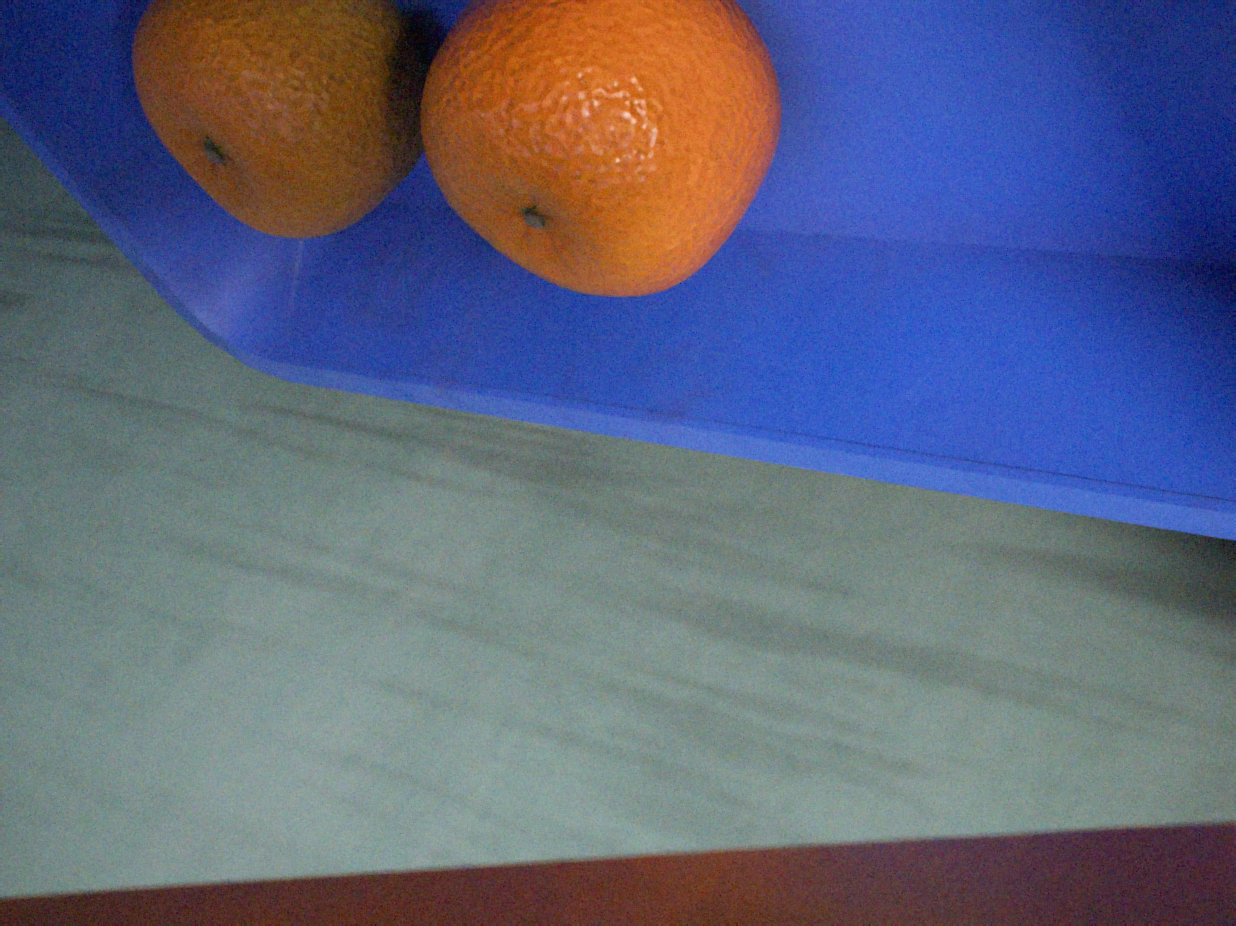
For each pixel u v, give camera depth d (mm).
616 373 471
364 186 467
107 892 73
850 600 531
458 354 505
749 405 443
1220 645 475
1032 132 393
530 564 591
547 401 480
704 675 537
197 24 451
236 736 599
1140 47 361
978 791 479
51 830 608
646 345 470
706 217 399
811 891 66
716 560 560
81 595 673
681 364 461
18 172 874
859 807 490
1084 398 395
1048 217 411
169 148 480
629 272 404
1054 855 69
